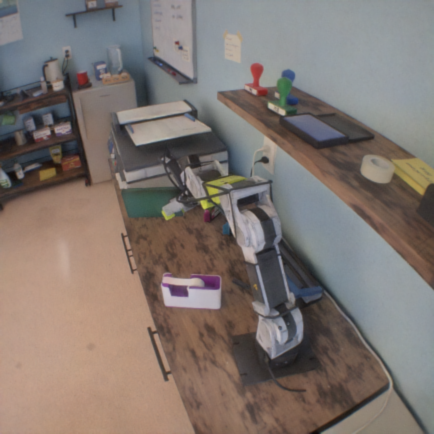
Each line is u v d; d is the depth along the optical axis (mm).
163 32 1659
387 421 542
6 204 2373
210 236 988
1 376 1247
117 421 1157
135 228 1017
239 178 622
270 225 537
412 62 408
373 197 368
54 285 1732
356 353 667
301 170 826
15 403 1151
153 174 997
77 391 1249
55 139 2234
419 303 527
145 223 1036
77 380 1292
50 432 1074
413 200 365
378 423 542
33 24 1902
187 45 1343
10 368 1291
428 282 281
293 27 661
